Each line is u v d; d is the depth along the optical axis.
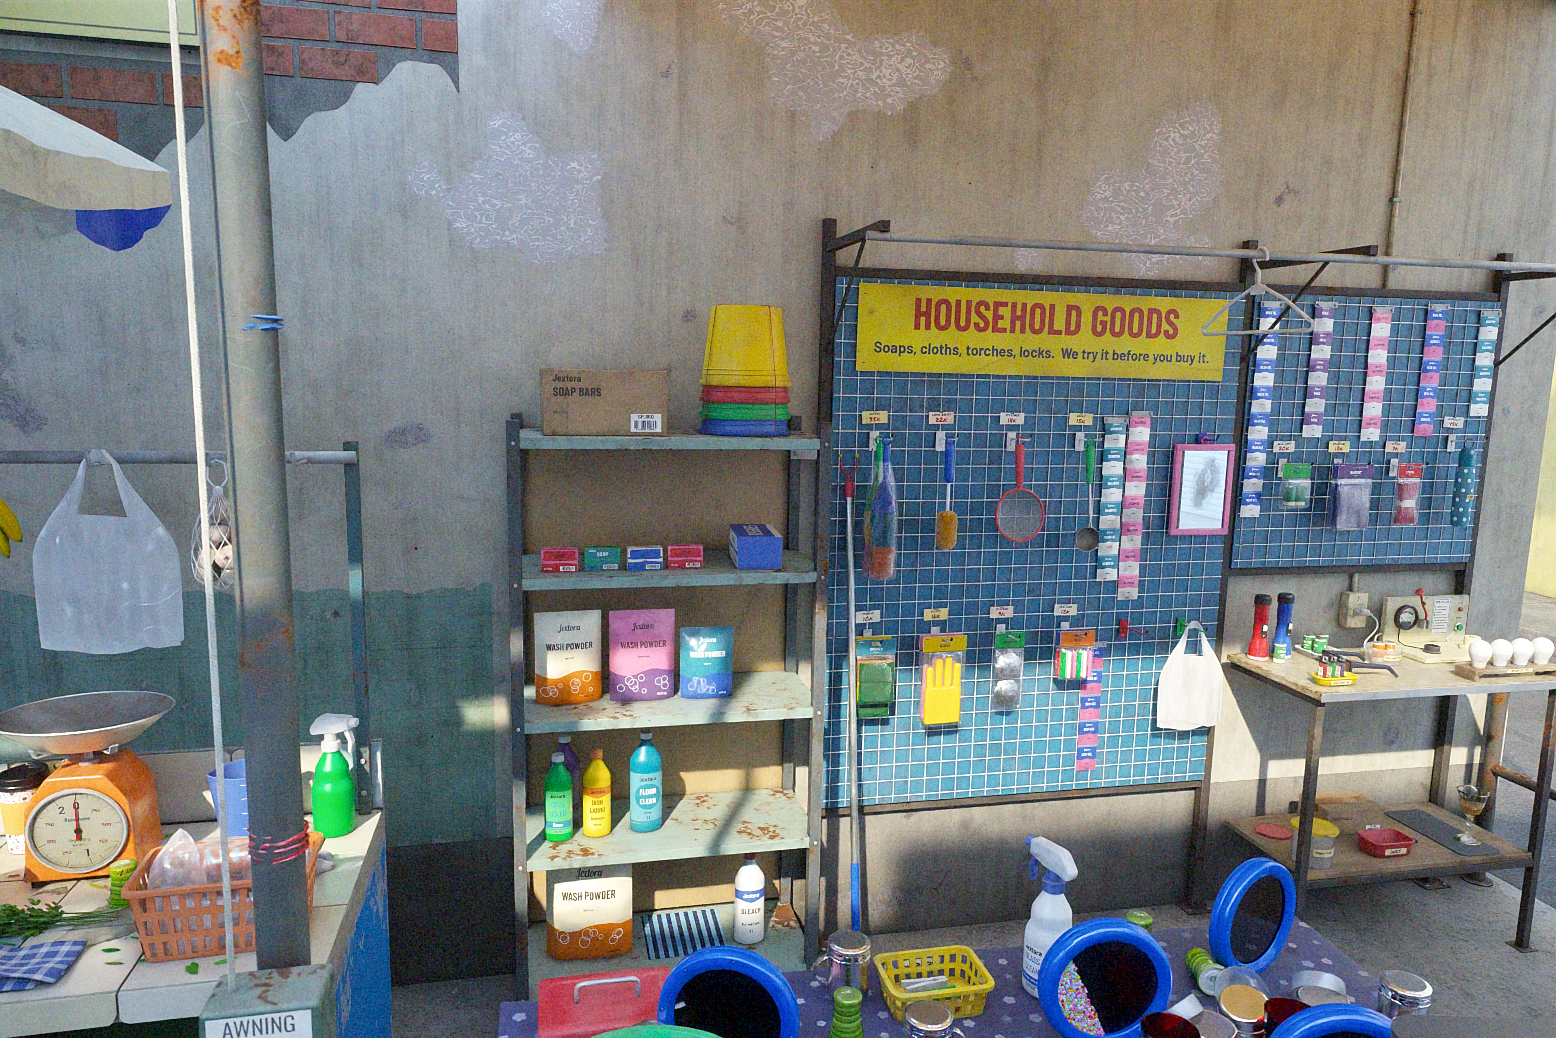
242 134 0.861
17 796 1.957
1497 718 3.555
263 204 0.880
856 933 1.666
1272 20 3.044
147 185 1.777
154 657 2.639
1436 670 3.136
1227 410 3.156
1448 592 3.498
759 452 2.884
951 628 3.065
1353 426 3.262
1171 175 3.048
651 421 2.529
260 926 0.966
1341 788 3.525
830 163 2.824
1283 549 3.275
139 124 2.454
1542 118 3.295
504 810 2.900
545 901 2.946
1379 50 3.134
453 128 2.604
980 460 3.004
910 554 3.000
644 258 2.754
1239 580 3.311
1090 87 2.953
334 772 2.057
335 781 2.060
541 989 1.533
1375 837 3.204
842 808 3.088
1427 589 3.477
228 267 0.873
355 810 2.204
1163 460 3.134
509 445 2.403
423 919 2.896
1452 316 3.280
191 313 0.845
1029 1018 1.601
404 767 2.820
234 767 2.087
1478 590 3.524
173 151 2.478
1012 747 3.171
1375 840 3.204
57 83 2.404
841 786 3.065
